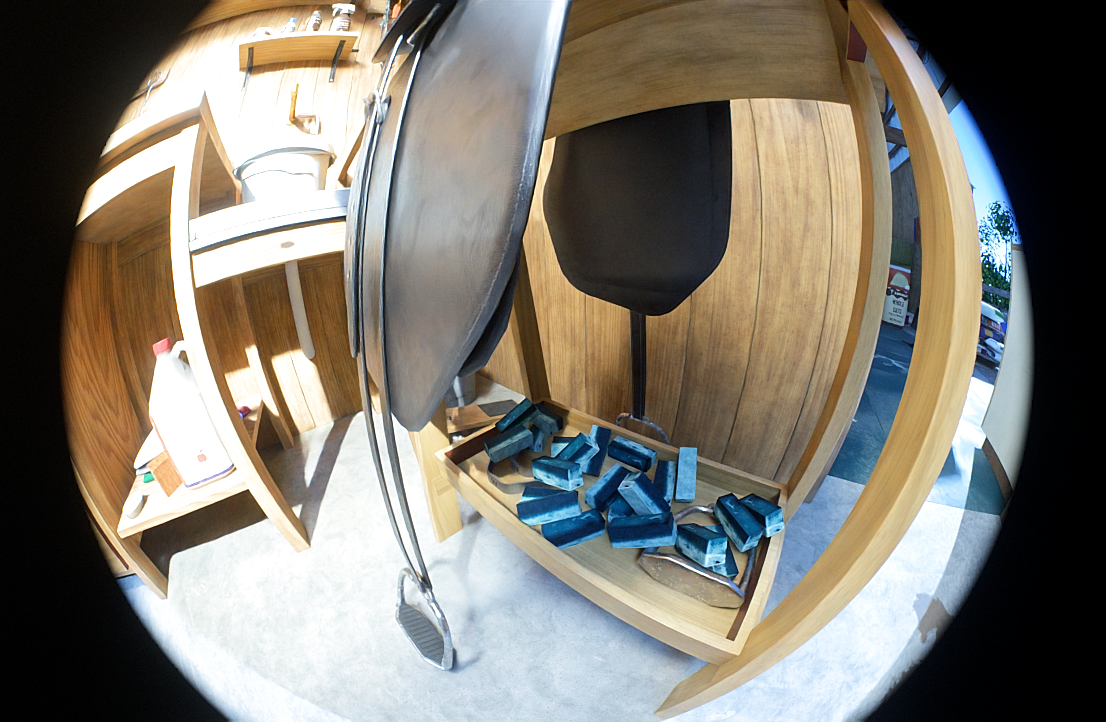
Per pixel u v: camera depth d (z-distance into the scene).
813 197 0.318
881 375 0.885
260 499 0.320
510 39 0.075
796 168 0.319
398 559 0.424
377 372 0.211
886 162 0.086
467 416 0.839
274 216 0.290
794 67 0.114
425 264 0.133
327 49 0.418
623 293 0.490
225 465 0.299
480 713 0.170
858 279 0.172
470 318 0.108
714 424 0.584
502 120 0.084
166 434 0.190
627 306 0.497
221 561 0.249
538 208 0.761
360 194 0.153
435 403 0.142
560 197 0.461
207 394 0.247
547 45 0.065
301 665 0.150
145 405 0.270
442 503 0.464
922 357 0.060
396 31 0.131
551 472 0.366
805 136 0.279
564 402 0.916
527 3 0.065
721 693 0.101
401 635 0.277
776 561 0.230
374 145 0.147
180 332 0.405
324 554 0.392
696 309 0.551
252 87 0.321
